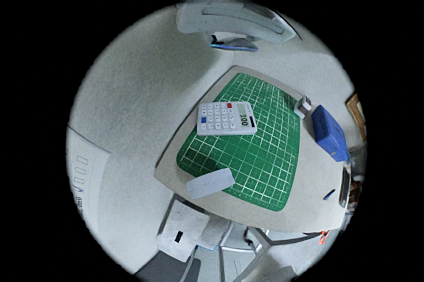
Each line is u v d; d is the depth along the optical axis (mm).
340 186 162
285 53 194
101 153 71
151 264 239
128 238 127
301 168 207
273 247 148
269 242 174
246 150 222
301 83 274
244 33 73
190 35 99
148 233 263
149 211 254
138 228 190
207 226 557
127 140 123
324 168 201
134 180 165
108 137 81
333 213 125
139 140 152
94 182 56
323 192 173
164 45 80
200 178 126
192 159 215
